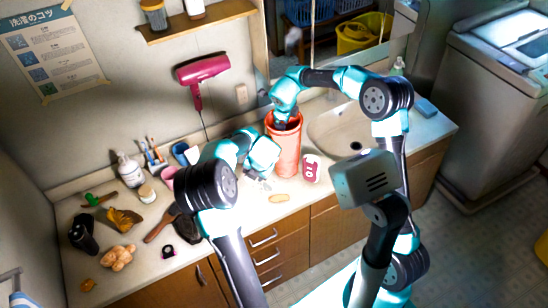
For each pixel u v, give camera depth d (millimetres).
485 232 2198
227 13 1262
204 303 1661
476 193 2226
